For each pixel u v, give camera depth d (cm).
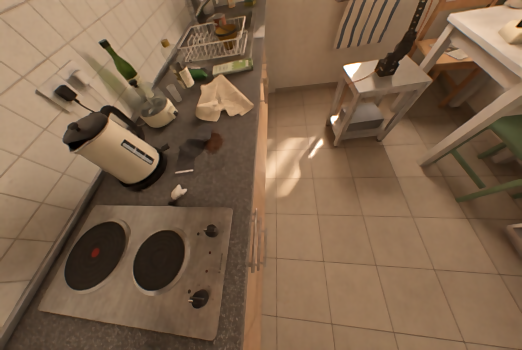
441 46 113.7
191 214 47.9
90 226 51.6
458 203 115.6
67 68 52.5
